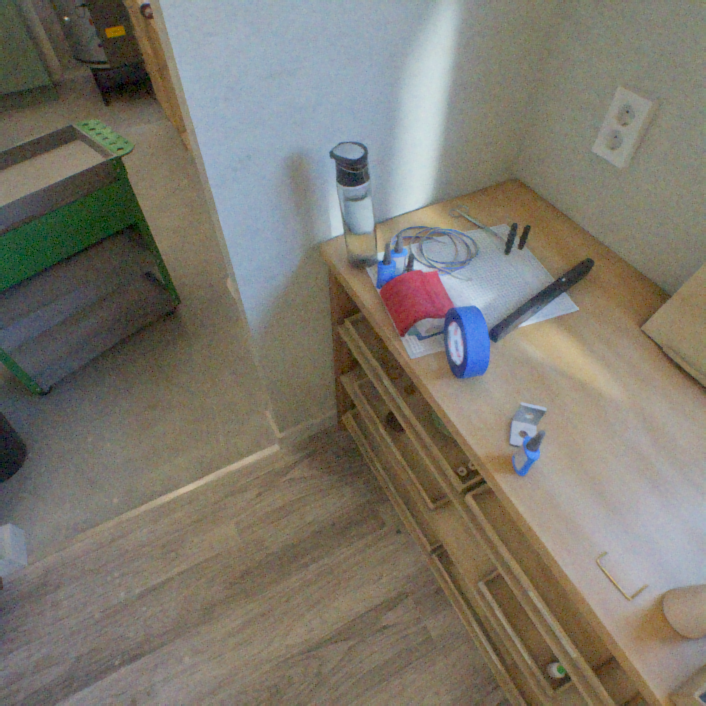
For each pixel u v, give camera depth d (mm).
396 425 1316
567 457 733
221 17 667
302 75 783
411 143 999
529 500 692
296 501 1595
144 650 1328
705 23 716
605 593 613
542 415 732
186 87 712
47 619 1377
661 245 929
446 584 1309
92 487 1629
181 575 1452
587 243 1049
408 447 1289
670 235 904
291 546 1504
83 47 3108
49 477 1653
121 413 1813
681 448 739
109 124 3249
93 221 1565
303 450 1711
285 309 1195
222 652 1324
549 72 1005
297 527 1541
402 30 807
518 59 968
